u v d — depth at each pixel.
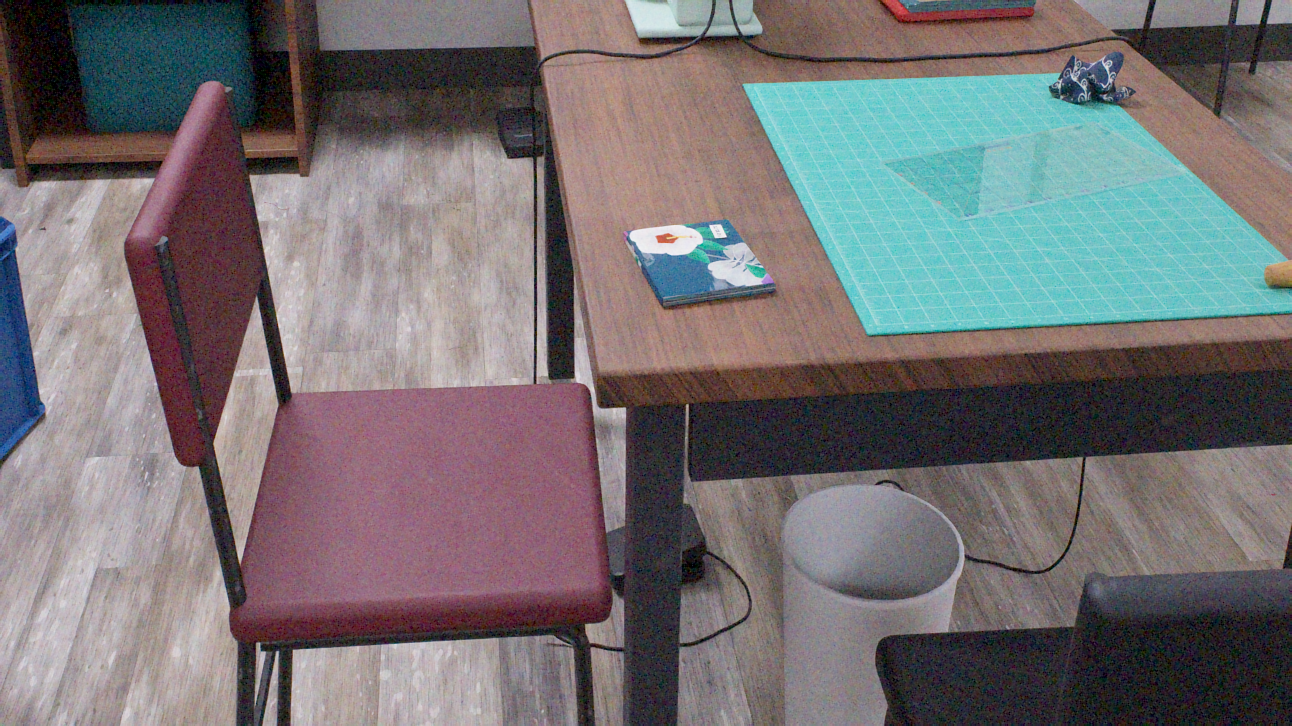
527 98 4.175
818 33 2.034
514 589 1.519
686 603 2.310
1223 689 0.965
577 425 1.784
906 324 1.326
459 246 3.364
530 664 2.184
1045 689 1.411
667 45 1.978
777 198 1.563
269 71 4.139
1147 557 2.439
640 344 1.292
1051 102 1.812
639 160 1.642
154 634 2.225
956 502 2.557
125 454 2.626
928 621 1.877
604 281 1.392
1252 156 1.685
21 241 3.331
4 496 2.514
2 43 3.441
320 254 3.313
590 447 1.747
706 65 1.914
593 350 1.286
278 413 1.800
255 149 3.642
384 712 2.094
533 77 1.903
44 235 3.359
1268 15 4.344
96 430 2.690
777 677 2.172
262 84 4.026
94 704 2.099
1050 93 1.839
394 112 4.059
